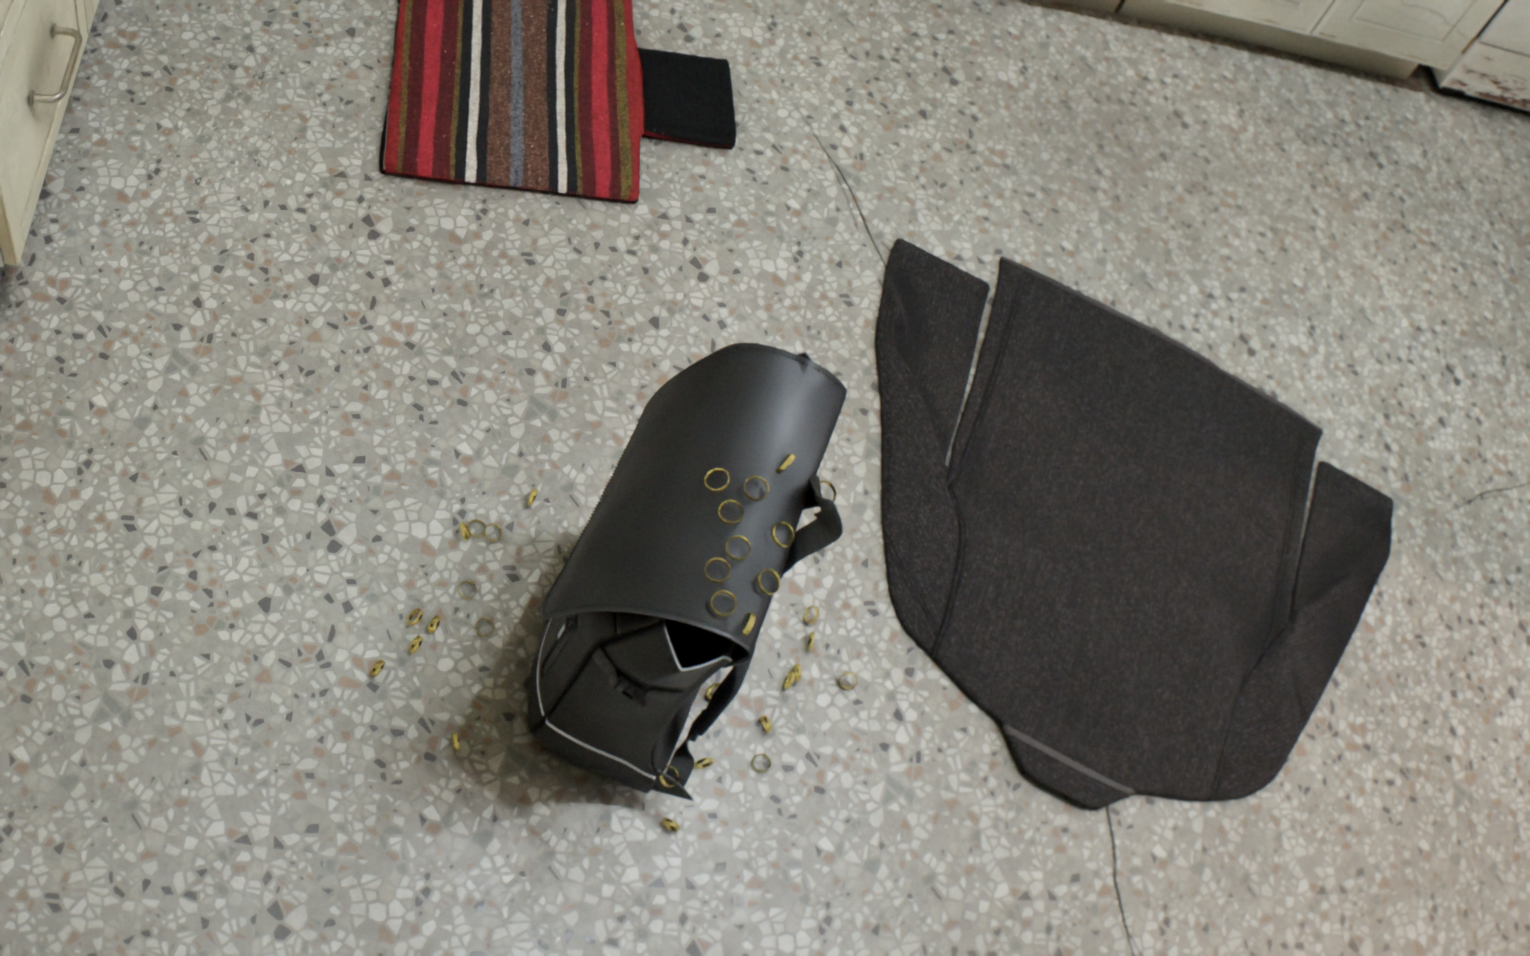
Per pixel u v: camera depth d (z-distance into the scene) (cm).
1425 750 139.3
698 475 114.7
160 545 156.0
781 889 134.3
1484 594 151.4
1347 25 194.8
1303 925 128.1
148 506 158.7
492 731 144.5
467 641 150.4
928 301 176.4
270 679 147.4
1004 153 193.1
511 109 191.3
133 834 137.3
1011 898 132.6
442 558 156.0
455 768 142.2
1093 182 190.7
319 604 152.5
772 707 146.0
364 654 149.3
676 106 192.2
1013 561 154.4
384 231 181.5
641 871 135.7
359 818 138.9
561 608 116.2
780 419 114.9
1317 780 138.1
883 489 160.7
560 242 181.3
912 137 194.1
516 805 139.9
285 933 131.9
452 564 155.6
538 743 143.8
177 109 192.3
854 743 143.4
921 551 155.3
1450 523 157.8
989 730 143.8
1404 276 182.8
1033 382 169.5
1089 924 130.3
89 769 141.1
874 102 197.7
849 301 177.2
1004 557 154.7
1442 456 164.1
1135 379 169.7
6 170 153.1
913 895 133.3
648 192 186.4
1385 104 204.8
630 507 117.6
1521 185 195.8
